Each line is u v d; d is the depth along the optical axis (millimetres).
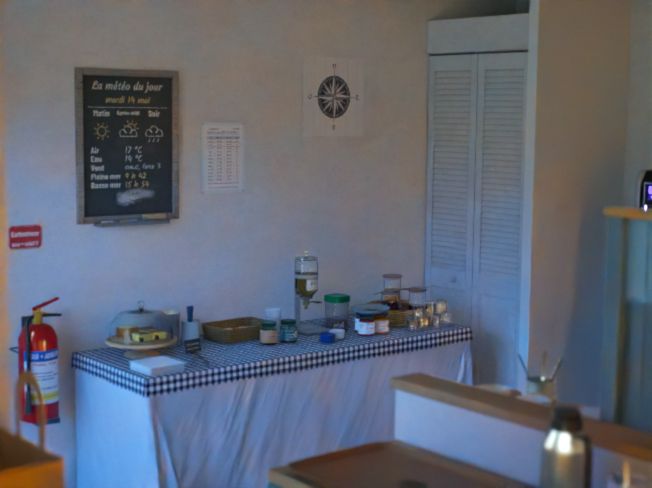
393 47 5850
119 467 4595
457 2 6112
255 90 5325
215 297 5294
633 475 2465
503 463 2827
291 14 5416
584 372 5862
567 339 5746
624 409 2698
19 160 4615
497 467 2843
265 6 5315
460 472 2783
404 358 5249
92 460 4775
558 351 5709
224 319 5338
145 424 4411
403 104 5933
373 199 5864
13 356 4680
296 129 5501
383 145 5872
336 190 5699
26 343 4538
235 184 5297
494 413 2829
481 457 2884
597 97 5712
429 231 6091
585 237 5759
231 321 5271
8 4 4522
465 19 5769
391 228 5964
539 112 5442
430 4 5987
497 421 2833
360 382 5087
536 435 2737
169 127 5035
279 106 5423
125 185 4923
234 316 5374
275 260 5497
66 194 4762
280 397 4805
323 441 4981
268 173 5420
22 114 4604
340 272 5768
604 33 5698
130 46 4886
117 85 4852
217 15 5151
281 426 4824
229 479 4670
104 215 4872
